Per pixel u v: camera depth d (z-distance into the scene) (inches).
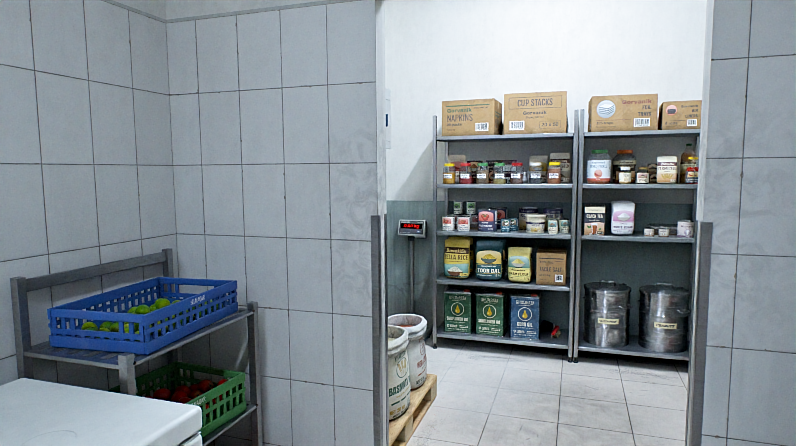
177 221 91.54
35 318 68.14
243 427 91.33
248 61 84.07
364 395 83.28
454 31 178.36
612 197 167.69
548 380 145.90
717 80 63.92
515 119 158.82
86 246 74.99
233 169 86.91
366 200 79.96
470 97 178.81
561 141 170.92
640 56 161.29
